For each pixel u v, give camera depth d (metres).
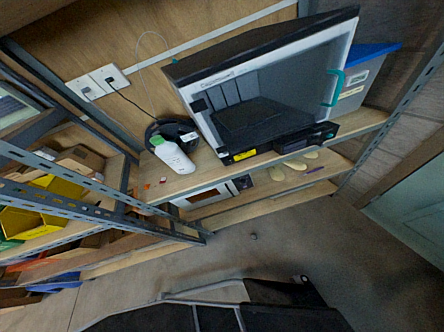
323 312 0.250
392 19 0.357
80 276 1.023
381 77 0.435
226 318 0.296
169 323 0.317
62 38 0.429
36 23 0.398
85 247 0.708
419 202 0.543
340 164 0.691
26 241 0.504
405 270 0.655
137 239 0.733
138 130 0.708
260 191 0.720
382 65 0.418
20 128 0.372
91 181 0.366
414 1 0.317
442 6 0.293
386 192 0.639
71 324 0.908
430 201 0.509
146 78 0.551
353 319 0.607
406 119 0.440
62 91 0.512
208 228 0.957
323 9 0.464
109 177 0.634
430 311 0.566
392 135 0.496
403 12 0.337
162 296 0.807
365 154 0.586
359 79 0.395
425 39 0.333
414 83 0.353
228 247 0.941
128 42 0.466
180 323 0.312
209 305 0.302
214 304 0.301
